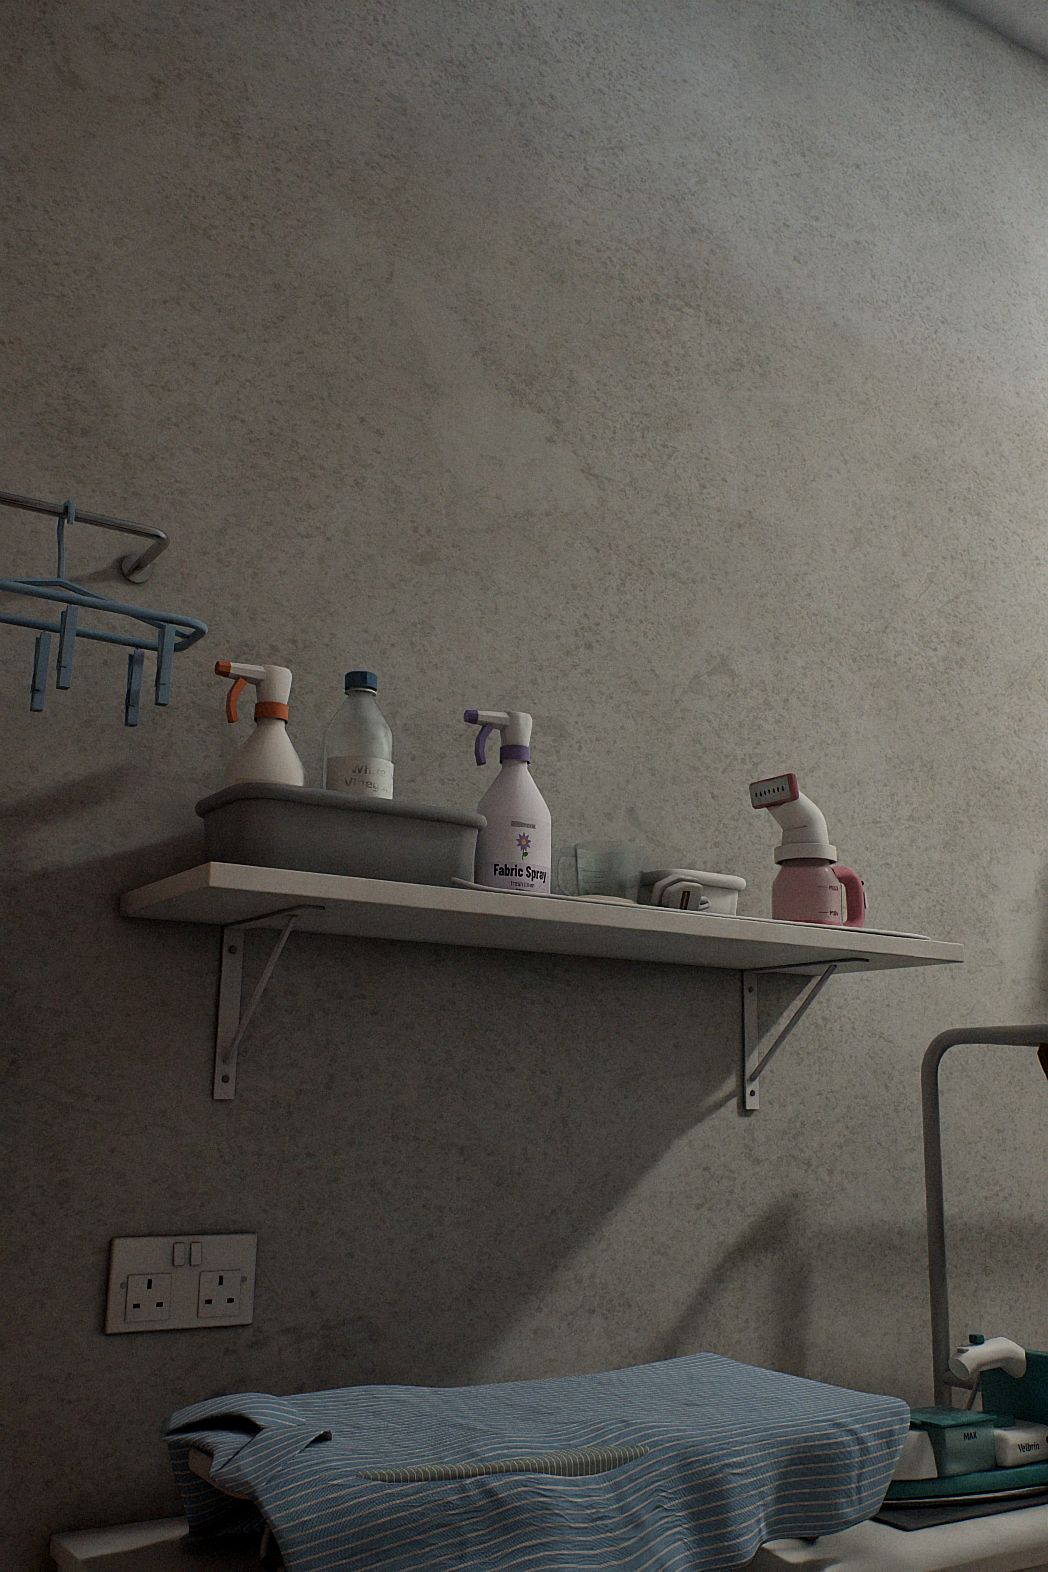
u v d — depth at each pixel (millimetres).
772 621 1972
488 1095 1602
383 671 1623
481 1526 1064
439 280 1763
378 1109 1527
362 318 1691
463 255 1790
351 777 1452
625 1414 1237
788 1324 1775
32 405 1455
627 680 1814
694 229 2023
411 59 1799
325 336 1659
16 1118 1328
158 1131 1396
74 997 1375
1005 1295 1990
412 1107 1549
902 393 2210
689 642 1882
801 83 2207
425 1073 1564
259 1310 1420
